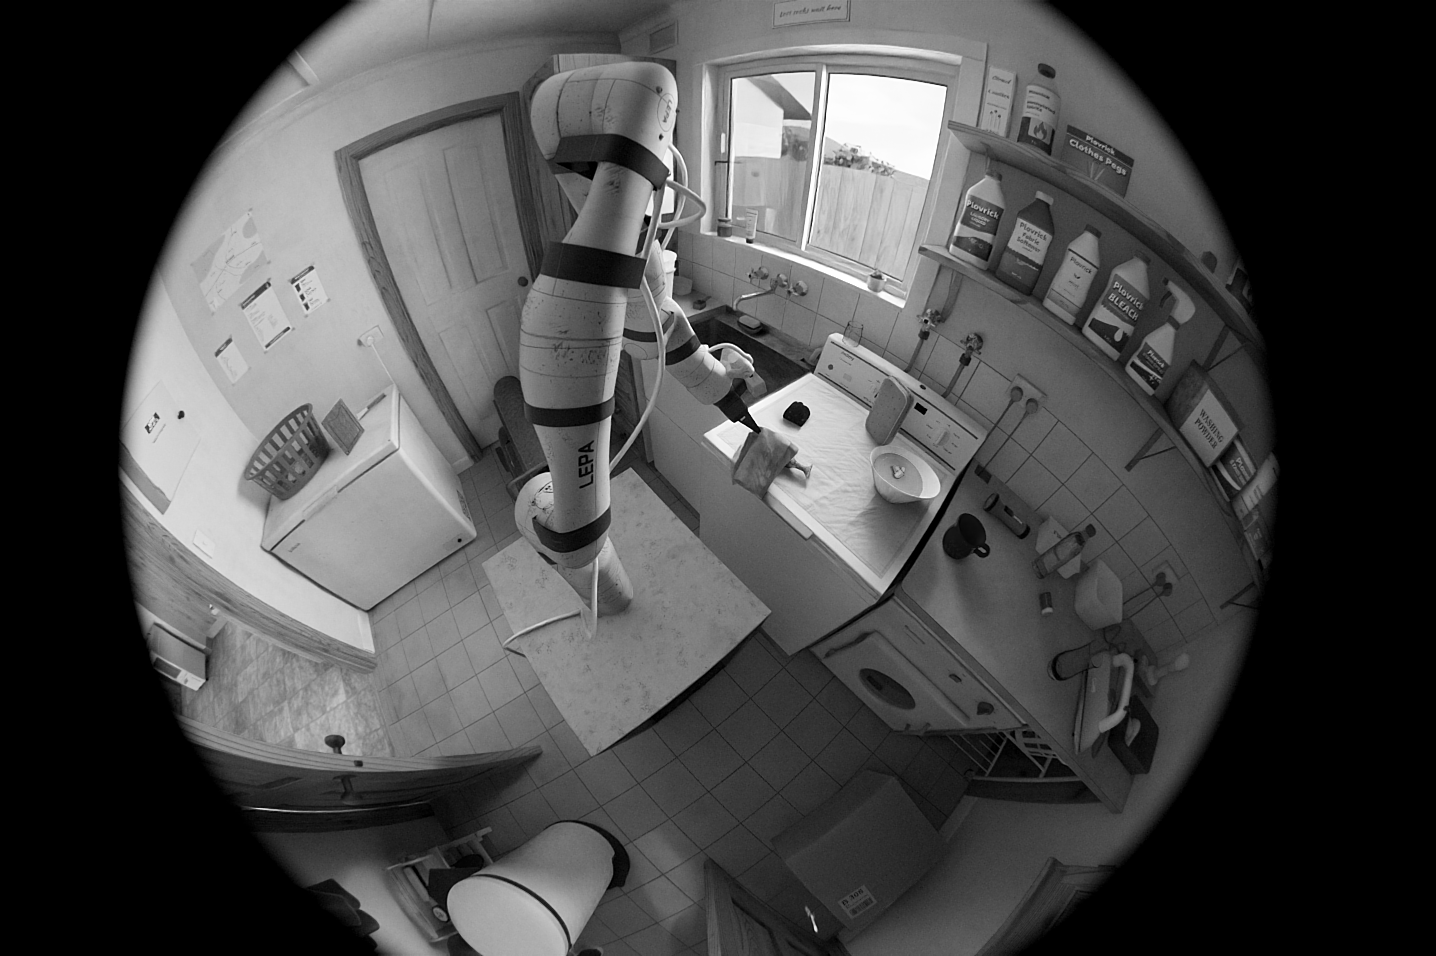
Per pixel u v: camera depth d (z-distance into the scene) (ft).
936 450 2.834
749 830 2.752
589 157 0.534
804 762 3.362
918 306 2.691
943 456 2.791
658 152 0.613
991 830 1.535
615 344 0.869
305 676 2.903
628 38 2.483
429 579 4.847
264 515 2.334
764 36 1.673
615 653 1.752
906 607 2.338
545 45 2.118
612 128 0.487
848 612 2.429
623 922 1.648
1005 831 1.340
